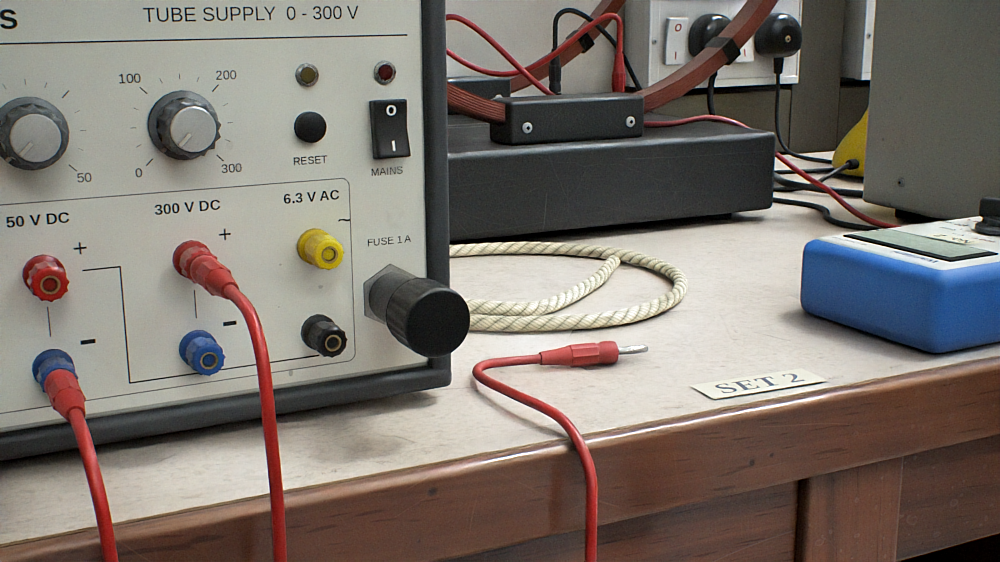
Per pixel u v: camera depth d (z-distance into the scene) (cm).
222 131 40.3
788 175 103.1
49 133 36.2
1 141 36.2
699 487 44.9
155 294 40.4
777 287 63.9
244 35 40.0
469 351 52.8
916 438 49.6
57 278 37.2
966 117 75.3
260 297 42.1
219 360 40.1
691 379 48.7
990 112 73.5
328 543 38.4
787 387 47.7
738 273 67.1
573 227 76.1
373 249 43.7
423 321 40.3
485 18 104.7
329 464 40.1
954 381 49.9
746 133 80.8
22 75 37.1
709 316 58.2
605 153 75.8
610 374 49.5
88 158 38.5
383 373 44.9
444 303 40.6
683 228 80.1
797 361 51.0
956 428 50.5
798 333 55.2
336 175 42.5
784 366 50.4
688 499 44.8
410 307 40.1
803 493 51.4
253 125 40.7
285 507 37.5
